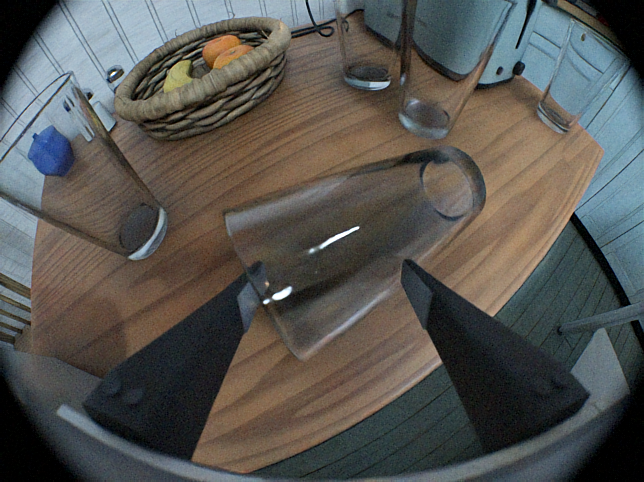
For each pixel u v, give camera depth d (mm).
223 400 137
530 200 190
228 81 199
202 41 304
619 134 491
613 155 557
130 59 285
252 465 116
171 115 208
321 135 233
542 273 863
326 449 657
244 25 283
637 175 472
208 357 53
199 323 59
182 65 277
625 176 530
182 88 185
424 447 629
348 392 138
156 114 193
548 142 225
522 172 204
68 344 149
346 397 136
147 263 184
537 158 213
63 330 155
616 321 435
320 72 290
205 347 52
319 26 375
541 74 705
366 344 151
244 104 244
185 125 226
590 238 861
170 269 181
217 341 59
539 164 209
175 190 217
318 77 284
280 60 246
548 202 188
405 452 629
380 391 137
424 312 79
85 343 151
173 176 225
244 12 335
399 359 145
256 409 134
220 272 178
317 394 138
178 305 168
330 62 302
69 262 190
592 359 477
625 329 646
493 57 213
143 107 187
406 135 228
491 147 220
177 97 186
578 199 187
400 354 146
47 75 192
